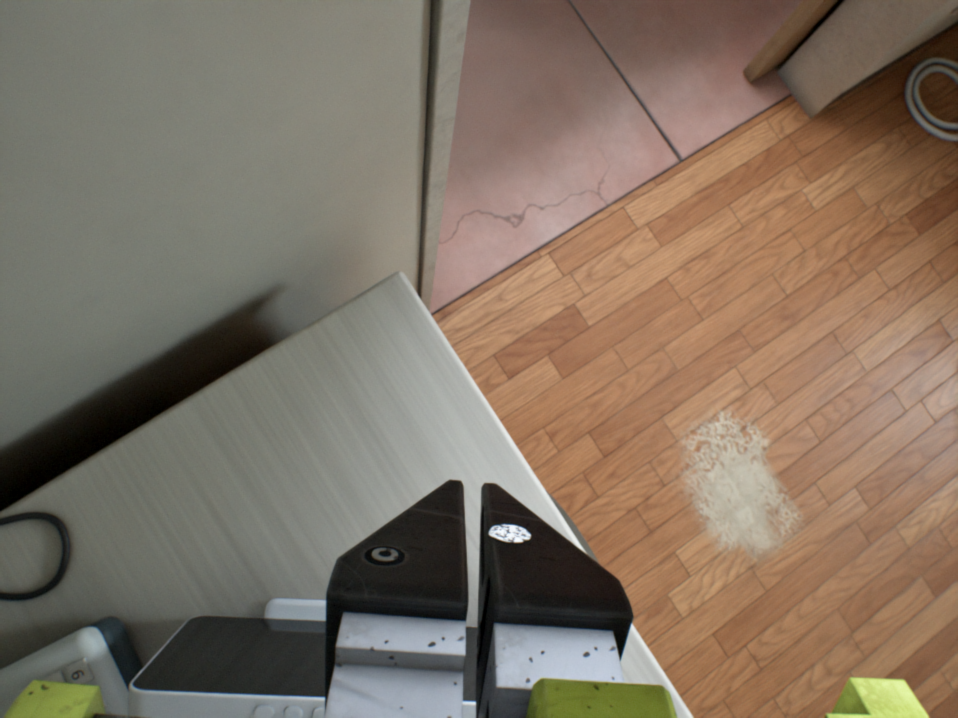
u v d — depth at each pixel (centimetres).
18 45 17.2
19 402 37.2
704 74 142.7
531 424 128.5
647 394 131.8
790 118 143.5
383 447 41.5
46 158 21.5
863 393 136.8
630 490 128.9
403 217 48.0
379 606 12.4
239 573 39.6
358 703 11.3
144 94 21.6
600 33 141.3
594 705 10.6
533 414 128.8
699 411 132.5
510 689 11.4
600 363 131.6
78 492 39.2
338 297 56.6
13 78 18.0
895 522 133.8
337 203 38.9
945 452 137.1
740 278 137.2
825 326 137.9
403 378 42.2
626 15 142.6
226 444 40.5
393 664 12.0
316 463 40.9
